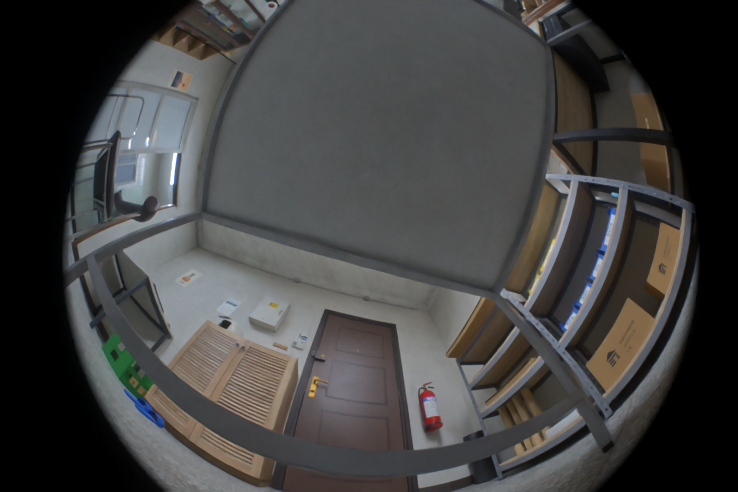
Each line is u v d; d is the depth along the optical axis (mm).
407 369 1715
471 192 522
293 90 380
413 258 598
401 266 592
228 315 1532
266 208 520
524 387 743
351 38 307
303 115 420
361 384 1419
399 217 549
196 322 1207
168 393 56
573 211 644
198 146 1627
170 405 295
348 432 946
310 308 2202
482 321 1191
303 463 77
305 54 322
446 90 397
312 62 341
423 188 518
